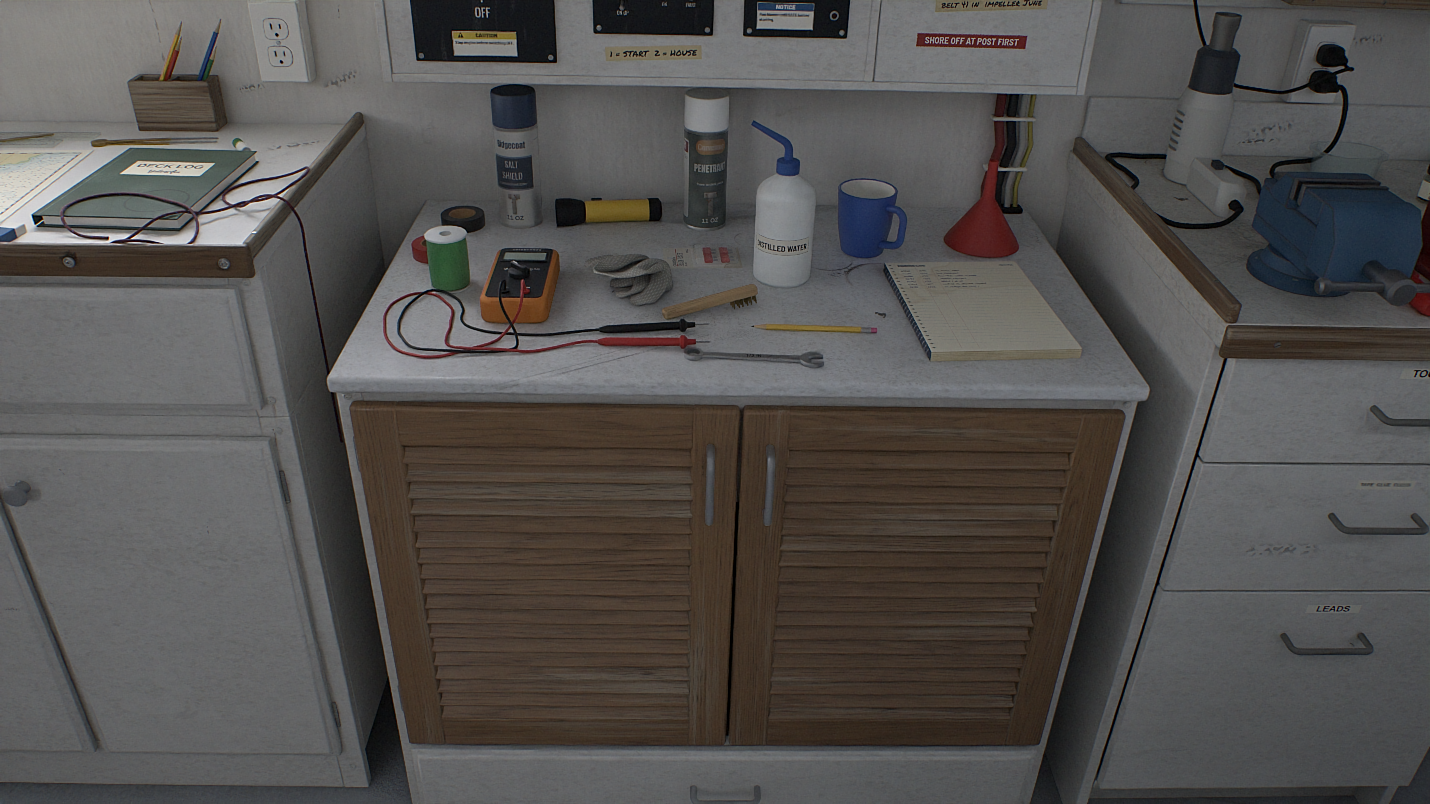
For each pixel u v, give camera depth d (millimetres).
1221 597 1453
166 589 1502
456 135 1706
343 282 1597
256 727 1647
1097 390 1299
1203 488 1358
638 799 1670
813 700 1570
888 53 1492
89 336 1296
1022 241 1665
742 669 1530
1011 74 1509
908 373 1313
